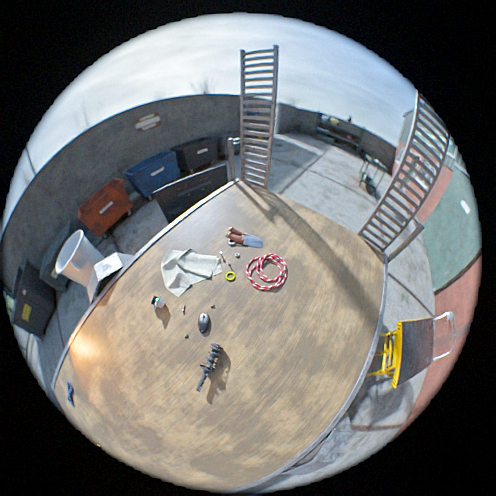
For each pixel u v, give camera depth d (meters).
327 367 0.495
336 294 0.723
